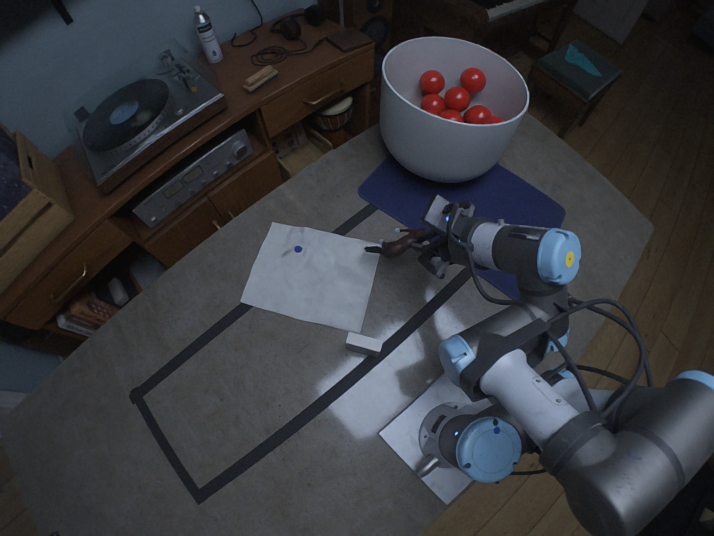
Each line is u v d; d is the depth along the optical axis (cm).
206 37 87.8
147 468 52.9
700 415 17.0
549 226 73.0
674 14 308.4
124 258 132.0
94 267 83.0
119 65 84.0
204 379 60.8
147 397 58.9
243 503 51.2
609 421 25.2
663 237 151.5
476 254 42.7
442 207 43.2
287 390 60.2
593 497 16.9
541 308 35.4
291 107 98.9
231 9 97.2
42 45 60.9
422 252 55.9
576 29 244.7
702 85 226.8
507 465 35.4
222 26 100.4
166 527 48.2
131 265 130.2
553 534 97.8
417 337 64.0
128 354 62.4
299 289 67.6
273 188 124.1
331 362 62.3
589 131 183.4
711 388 18.0
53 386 58.5
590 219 74.2
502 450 36.2
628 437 19.2
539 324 33.7
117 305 119.6
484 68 66.6
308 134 148.1
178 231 102.1
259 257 69.8
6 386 78.0
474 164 62.4
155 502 50.1
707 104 212.5
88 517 47.2
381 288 68.0
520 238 35.6
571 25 247.5
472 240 43.1
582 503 17.7
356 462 54.7
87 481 50.5
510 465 35.3
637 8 201.7
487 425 37.6
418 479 53.1
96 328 104.1
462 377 32.9
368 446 55.9
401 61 66.8
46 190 64.9
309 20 103.9
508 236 37.4
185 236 106.4
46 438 53.4
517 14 117.5
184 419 57.4
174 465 53.6
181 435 56.1
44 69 65.9
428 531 102.8
